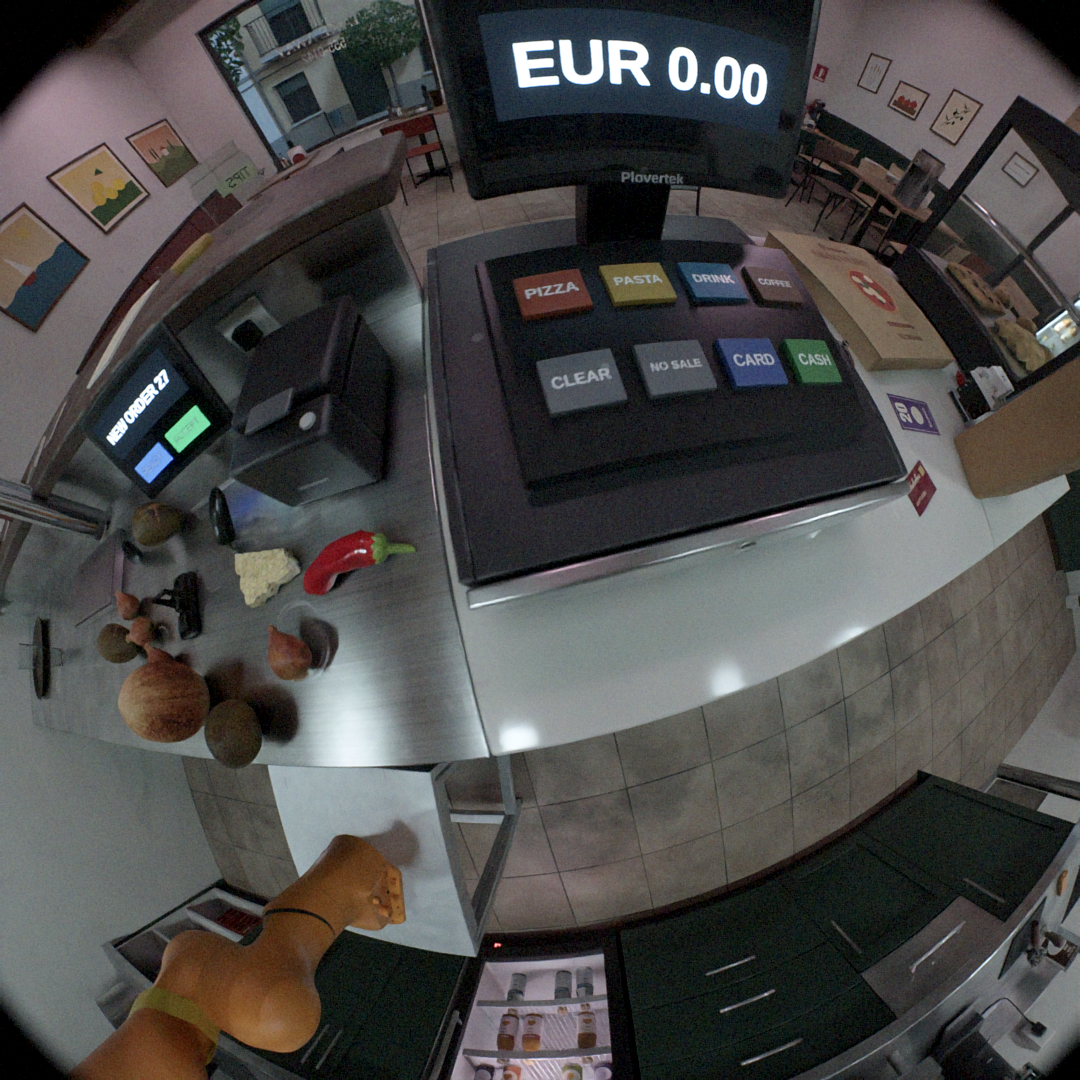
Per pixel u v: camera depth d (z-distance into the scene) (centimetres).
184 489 37.3
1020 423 18.4
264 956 13.6
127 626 33.6
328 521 33.8
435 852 42.9
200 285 17.9
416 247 170.4
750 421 20.1
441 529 32.9
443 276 27.0
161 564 35.1
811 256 35.0
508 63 6.7
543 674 29.8
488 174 13.8
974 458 28.2
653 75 7.6
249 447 23.6
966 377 34.5
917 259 31.3
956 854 41.2
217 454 36.3
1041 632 92.7
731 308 20.1
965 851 39.2
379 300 36.5
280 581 31.2
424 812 44.5
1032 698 85.0
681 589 30.5
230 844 101.8
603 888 97.9
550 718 29.0
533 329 20.2
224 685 30.8
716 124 10.4
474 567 21.1
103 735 29.4
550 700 29.3
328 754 28.9
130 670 31.9
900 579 29.0
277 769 46.2
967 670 99.4
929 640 105.9
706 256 20.2
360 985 54.1
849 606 29.0
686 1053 27.2
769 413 20.1
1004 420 21.0
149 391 20.4
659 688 29.0
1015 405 18.3
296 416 23.7
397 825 44.0
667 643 29.7
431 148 149.4
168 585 34.2
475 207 179.4
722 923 72.7
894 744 98.5
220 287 19.8
